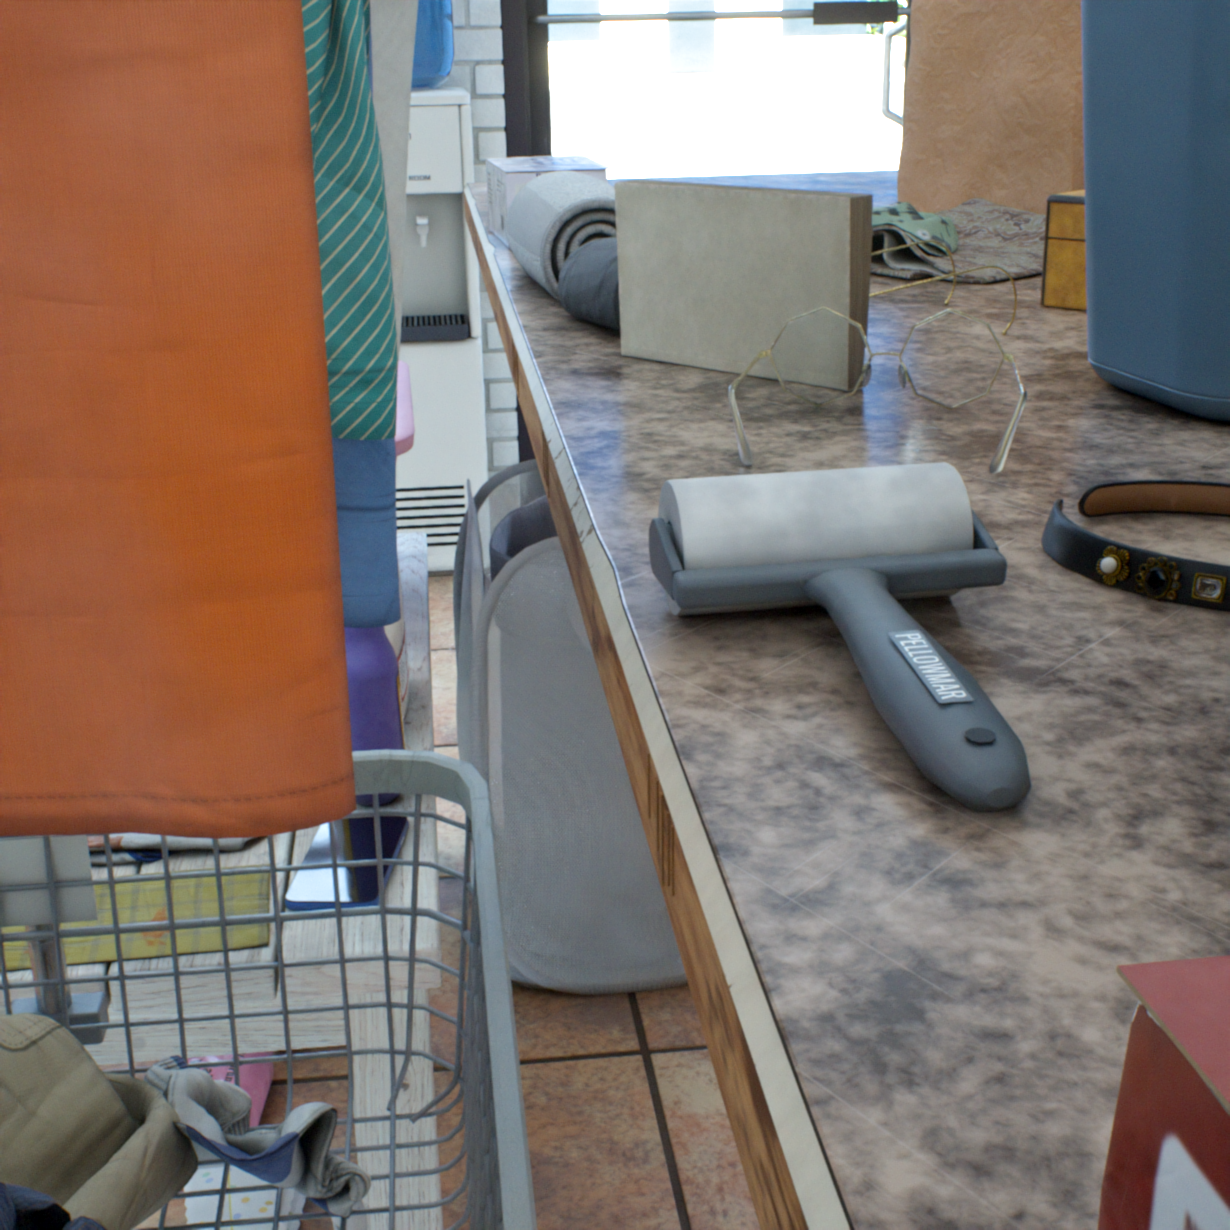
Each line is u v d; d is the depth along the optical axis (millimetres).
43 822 649
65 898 1035
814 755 481
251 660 625
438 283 3458
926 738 455
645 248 1014
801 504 576
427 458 3448
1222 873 410
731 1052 384
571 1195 1672
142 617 619
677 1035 1931
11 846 1020
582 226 1236
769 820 442
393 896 1309
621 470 788
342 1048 1920
